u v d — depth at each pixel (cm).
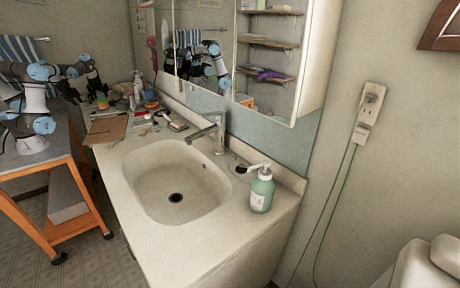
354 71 44.1
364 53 41.1
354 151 49.0
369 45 39.7
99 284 100.2
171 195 83.6
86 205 115.6
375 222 49.8
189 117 112.2
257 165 53.8
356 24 40.3
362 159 48.8
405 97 37.4
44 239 96.5
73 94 110.5
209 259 47.2
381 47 38.0
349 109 48.0
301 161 63.4
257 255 63.4
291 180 68.3
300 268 81.0
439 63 32.1
